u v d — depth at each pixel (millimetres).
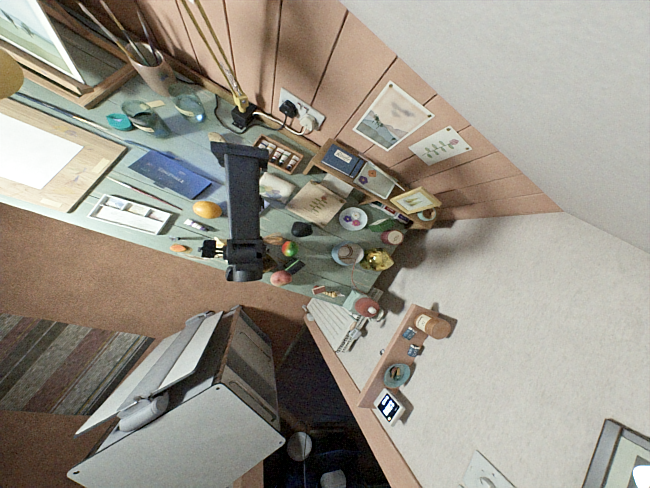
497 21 164
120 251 1213
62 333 1138
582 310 468
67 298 1141
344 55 416
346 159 684
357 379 851
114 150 590
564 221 607
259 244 357
